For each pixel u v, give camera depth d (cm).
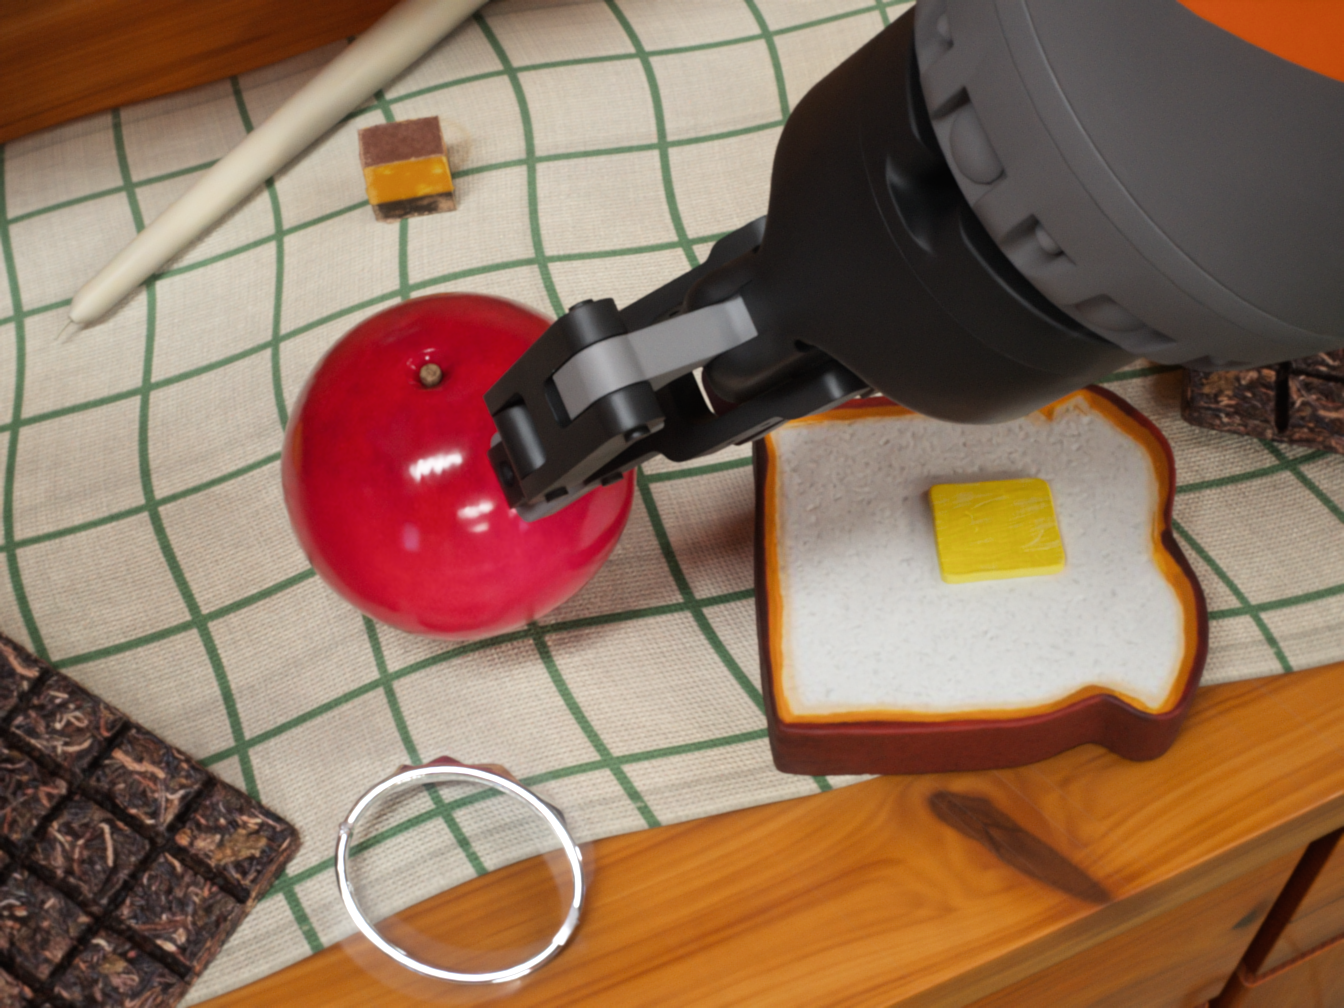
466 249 63.0
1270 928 67.6
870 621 51.5
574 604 55.2
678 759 52.2
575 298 61.7
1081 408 55.3
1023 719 49.5
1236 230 25.5
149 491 58.0
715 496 57.2
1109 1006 63.9
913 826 50.9
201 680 54.2
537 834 51.0
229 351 61.2
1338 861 62.2
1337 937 72.5
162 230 62.3
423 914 50.0
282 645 54.8
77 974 48.2
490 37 69.2
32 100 68.8
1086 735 51.4
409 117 67.0
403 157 62.0
